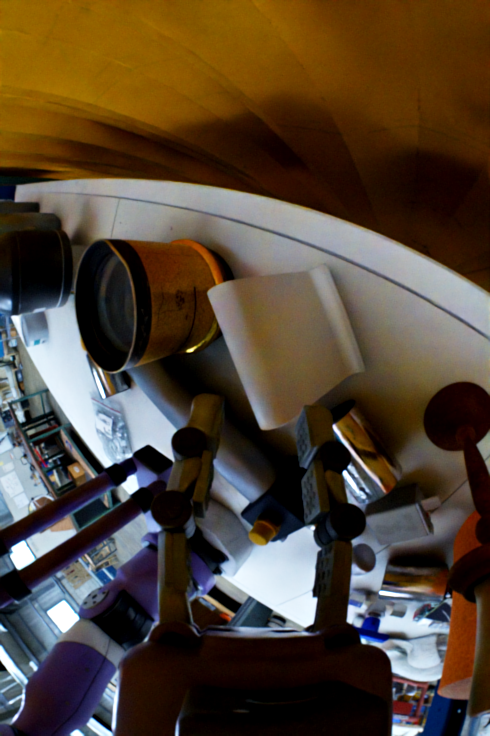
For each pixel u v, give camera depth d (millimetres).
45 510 155
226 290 137
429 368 163
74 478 2968
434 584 155
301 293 173
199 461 82
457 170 168
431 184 235
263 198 193
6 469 2701
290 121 179
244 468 217
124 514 181
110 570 6880
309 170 408
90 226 334
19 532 127
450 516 173
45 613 4442
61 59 82
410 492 179
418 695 1123
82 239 355
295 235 189
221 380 267
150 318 155
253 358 140
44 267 280
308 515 81
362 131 162
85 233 346
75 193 348
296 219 184
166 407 241
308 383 161
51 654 92
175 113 236
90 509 3007
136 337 151
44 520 149
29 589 94
